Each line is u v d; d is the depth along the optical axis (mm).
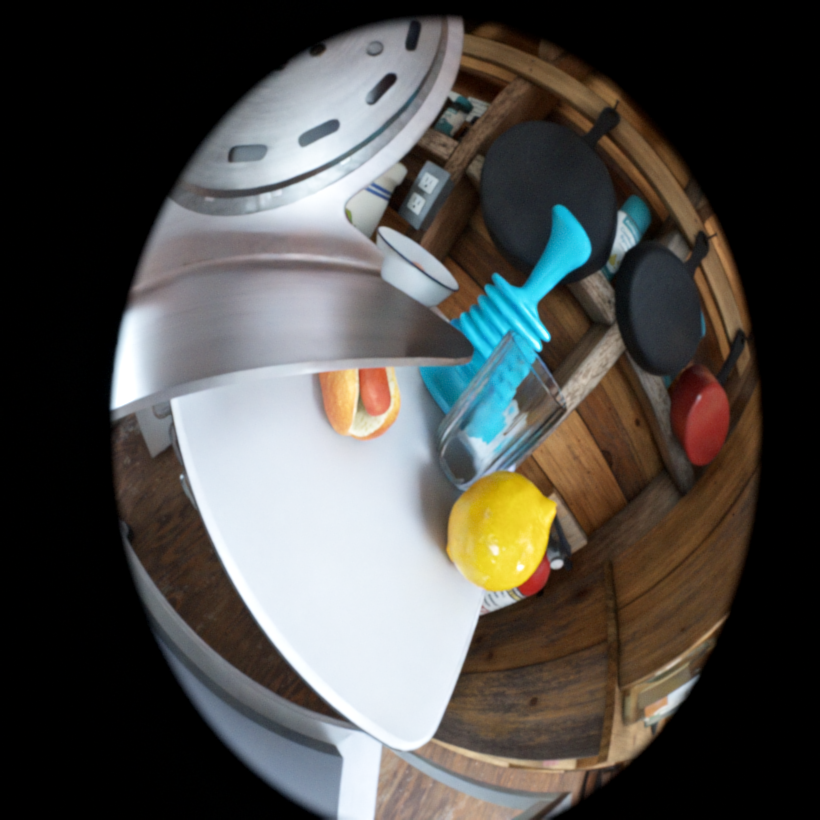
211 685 167
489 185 270
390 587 114
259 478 96
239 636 434
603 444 493
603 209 199
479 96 300
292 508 102
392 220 540
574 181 203
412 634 105
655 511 377
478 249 484
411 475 168
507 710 341
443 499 175
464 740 333
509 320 205
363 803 196
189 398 78
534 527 106
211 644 327
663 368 236
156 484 382
